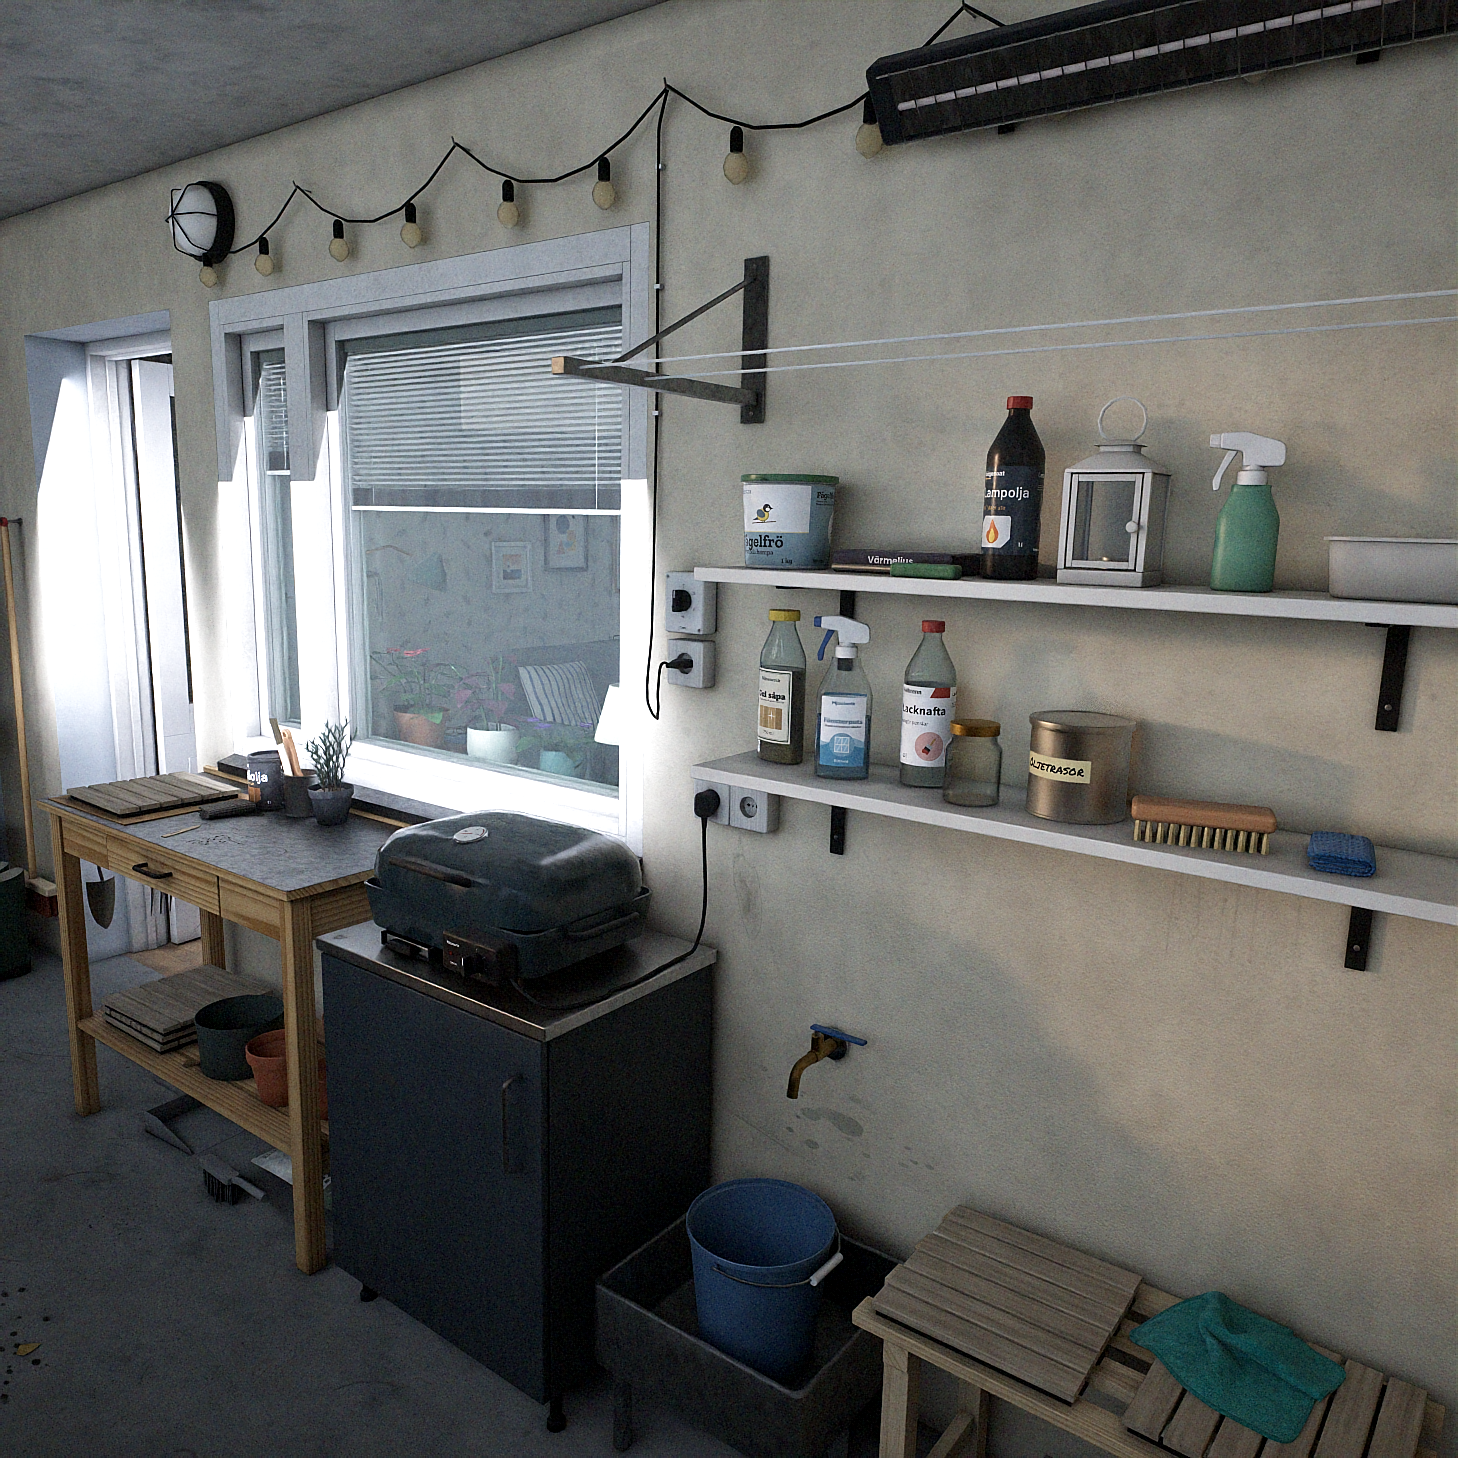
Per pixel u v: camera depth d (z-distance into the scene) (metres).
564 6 1.980
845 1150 2.046
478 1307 1.991
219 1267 2.391
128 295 3.155
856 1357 1.778
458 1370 2.119
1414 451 1.386
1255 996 1.582
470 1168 1.952
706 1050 2.167
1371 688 1.447
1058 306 1.621
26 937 3.861
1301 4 1.292
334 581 2.829
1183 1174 1.677
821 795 1.700
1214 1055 1.627
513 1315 1.933
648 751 2.208
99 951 4.003
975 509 1.737
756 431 1.959
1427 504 1.385
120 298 3.183
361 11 2.019
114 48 2.208
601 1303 1.880
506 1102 1.814
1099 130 1.557
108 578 3.837
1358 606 1.241
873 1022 1.974
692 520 2.069
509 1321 1.943
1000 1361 1.505
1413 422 1.382
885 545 1.838
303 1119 2.311
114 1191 2.649
